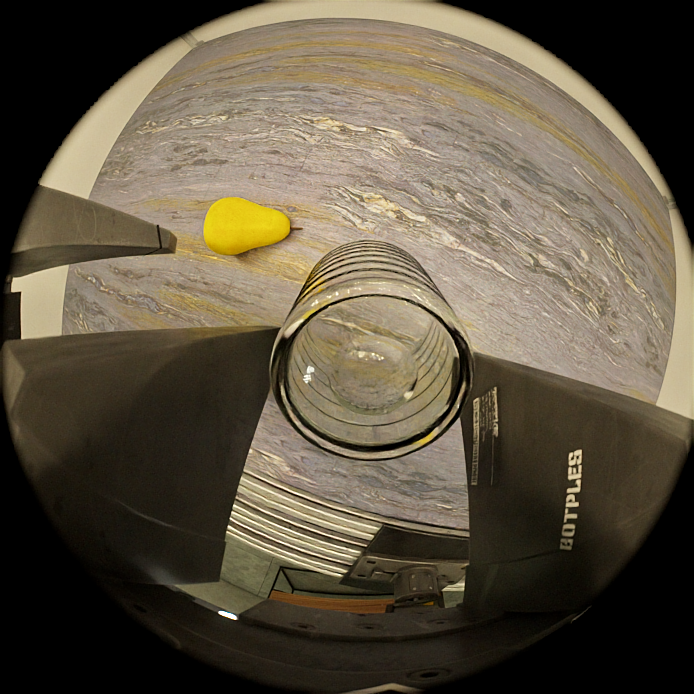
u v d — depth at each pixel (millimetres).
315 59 230
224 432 55
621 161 187
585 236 240
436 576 278
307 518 301
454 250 267
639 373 252
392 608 218
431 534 283
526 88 199
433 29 185
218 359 51
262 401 82
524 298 266
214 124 263
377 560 286
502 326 273
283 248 284
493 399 64
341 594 1492
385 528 286
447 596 1449
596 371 265
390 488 315
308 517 300
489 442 61
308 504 302
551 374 52
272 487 309
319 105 250
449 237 265
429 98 233
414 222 267
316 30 208
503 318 272
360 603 1126
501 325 273
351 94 243
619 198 211
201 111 259
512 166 240
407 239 270
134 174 284
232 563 1579
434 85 227
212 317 304
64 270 318
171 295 306
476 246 263
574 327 262
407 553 291
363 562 289
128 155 279
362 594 1480
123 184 289
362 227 273
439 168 253
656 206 180
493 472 55
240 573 1601
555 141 218
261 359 78
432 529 312
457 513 314
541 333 269
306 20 197
